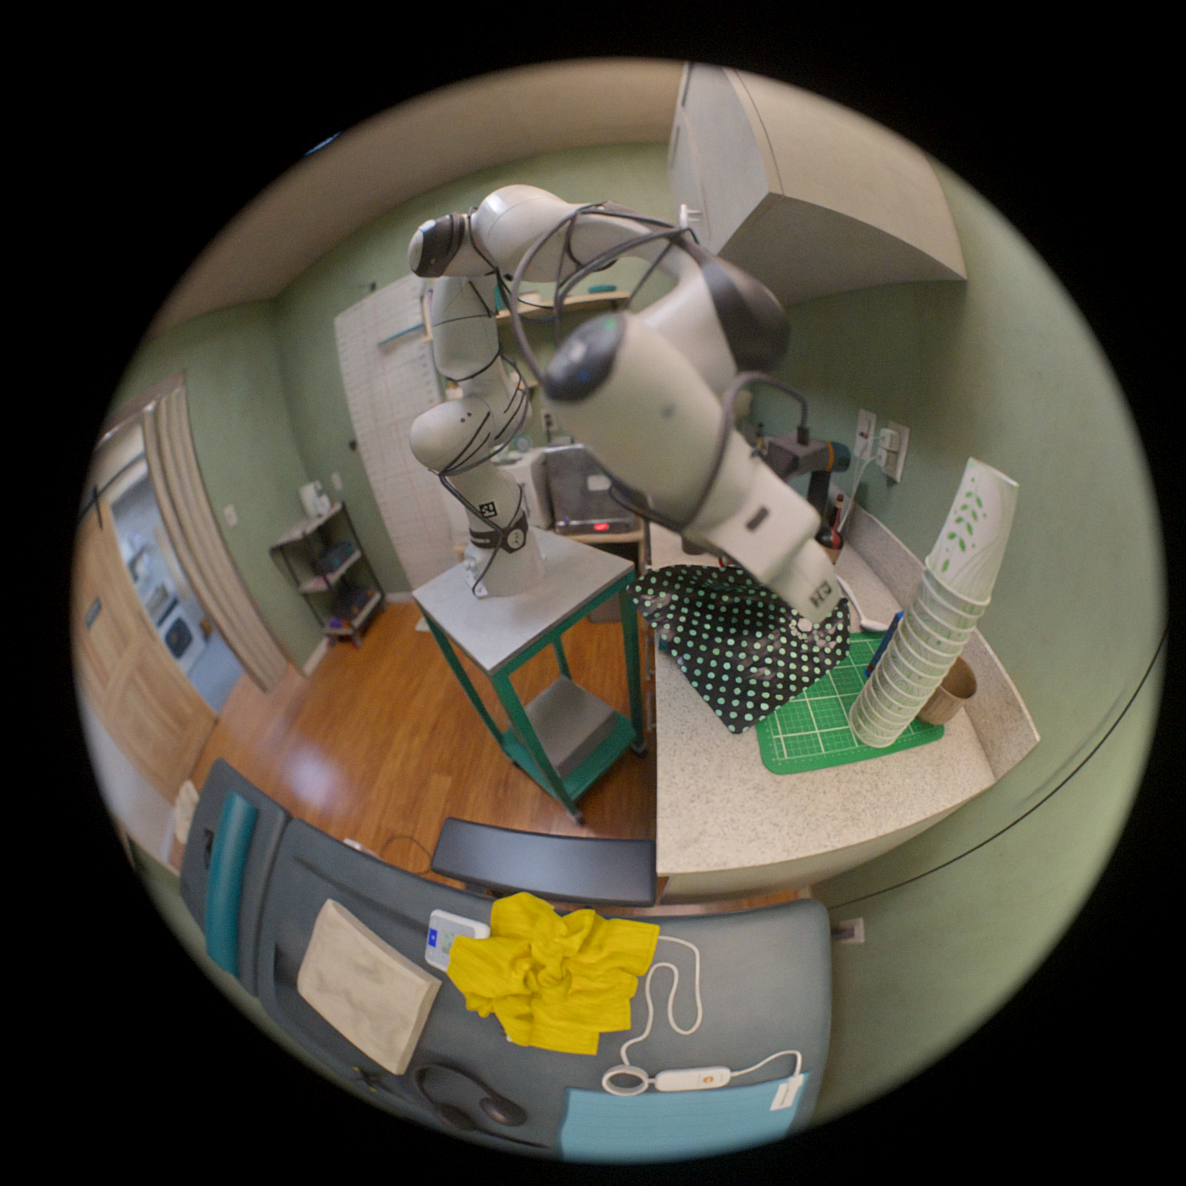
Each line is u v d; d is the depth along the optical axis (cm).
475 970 27.2
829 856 30.5
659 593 52.8
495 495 56.9
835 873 54.8
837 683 41.2
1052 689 15.7
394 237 71.1
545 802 114.2
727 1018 23.1
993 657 27.5
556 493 137.5
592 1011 25.8
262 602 131.7
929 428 36.7
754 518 22.1
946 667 22.9
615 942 36.2
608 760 106.2
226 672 171.6
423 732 139.1
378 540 192.7
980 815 23.8
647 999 27.8
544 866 48.3
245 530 114.0
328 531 187.6
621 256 21.9
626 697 150.3
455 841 51.2
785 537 21.0
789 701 40.3
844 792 29.8
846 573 61.2
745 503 22.6
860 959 35.3
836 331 54.4
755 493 22.4
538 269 22.6
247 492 110.6
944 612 21.1
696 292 16.8
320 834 46.1
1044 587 18.1
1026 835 12.7
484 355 41.9
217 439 75.9
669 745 38.0
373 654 182.6
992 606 28.7
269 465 124.2
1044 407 10.7
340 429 142.1
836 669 43.1
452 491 50.8
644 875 46.4
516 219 17.2
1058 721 13.6
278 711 143.8
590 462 128.5
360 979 20.9
